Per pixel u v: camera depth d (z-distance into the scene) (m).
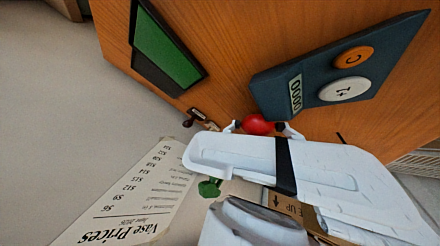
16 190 0.122
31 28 0.148
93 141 0.174
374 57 0.065
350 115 0.128
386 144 0.152
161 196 0.237
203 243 0.056
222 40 0.100
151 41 0.115
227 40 0.099
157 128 0.257
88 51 0.188
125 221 0.186
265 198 0.668
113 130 0.195
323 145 0.095
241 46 0.100
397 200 0.059
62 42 0.167
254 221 0.056
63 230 0.140
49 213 0.135
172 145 0.278
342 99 0.090
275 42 0.088
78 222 0.149
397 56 0.062
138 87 0.240
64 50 0.167
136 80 0.225
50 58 0.156
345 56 0.065
